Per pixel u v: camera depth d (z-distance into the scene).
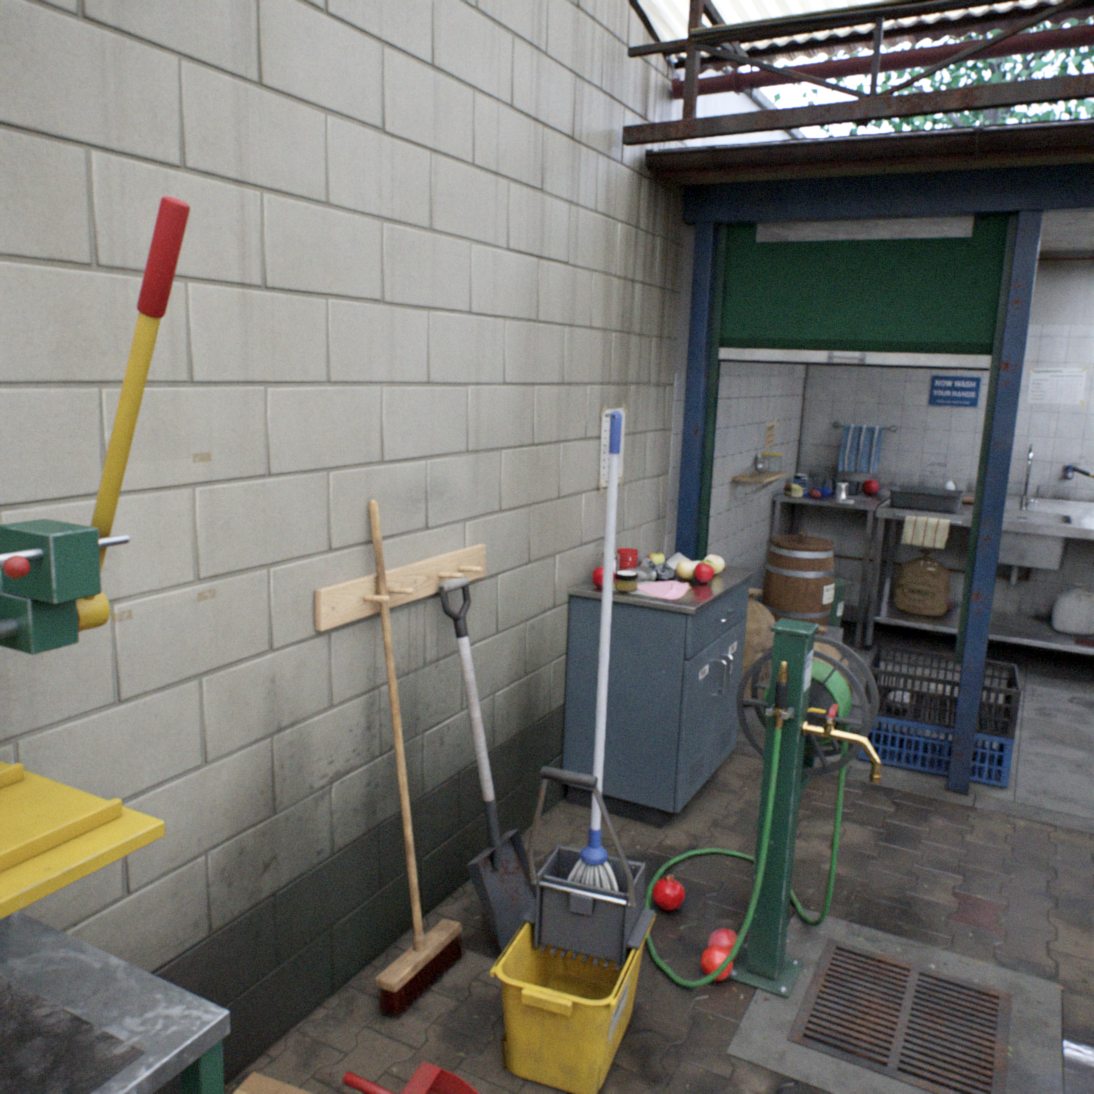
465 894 2.975
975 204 3.496
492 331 2.789
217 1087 1.292
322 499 2.215
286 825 2.241
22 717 1.606
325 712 2.324
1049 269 5.604
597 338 3.429
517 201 2.822
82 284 1.608
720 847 3.333
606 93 3.264
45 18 1.495
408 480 2.507
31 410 1.554
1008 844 3.437
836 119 2.962
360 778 2.477
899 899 3.045
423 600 2.645
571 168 3.099
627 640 3.386
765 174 3.702
